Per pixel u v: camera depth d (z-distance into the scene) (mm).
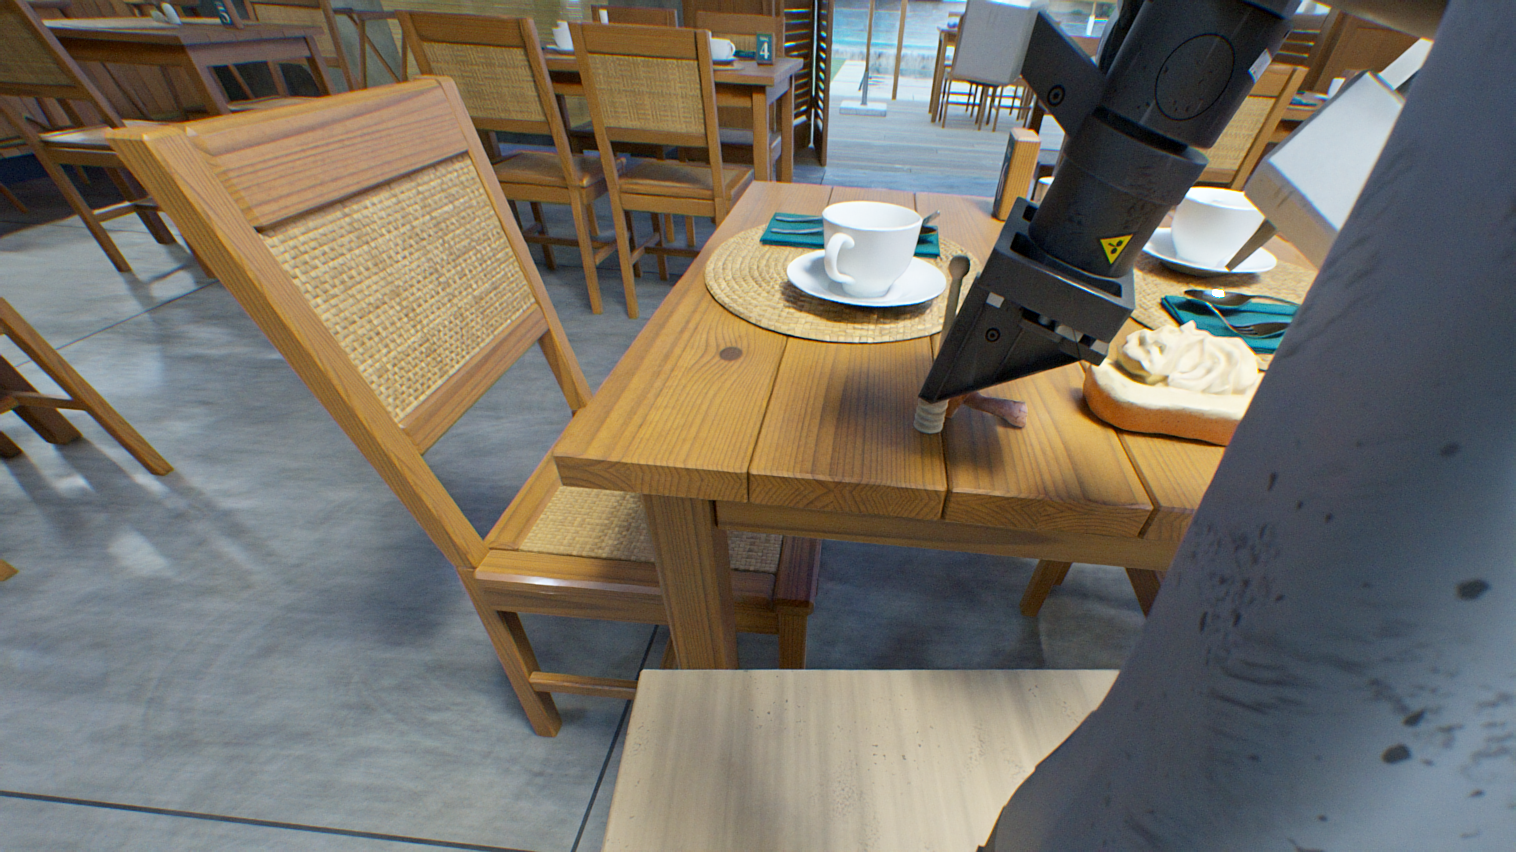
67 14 2907
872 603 1272
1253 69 221
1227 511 70
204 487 1450
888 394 428
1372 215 56
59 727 989
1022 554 444
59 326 2028
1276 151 142
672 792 275
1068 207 268
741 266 592
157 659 1093
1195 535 77
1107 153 247
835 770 286
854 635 1207
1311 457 57
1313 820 57
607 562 703
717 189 1950
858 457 368
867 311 523
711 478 360
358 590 1234
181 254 2561
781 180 2770
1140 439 398
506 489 1497
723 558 502
